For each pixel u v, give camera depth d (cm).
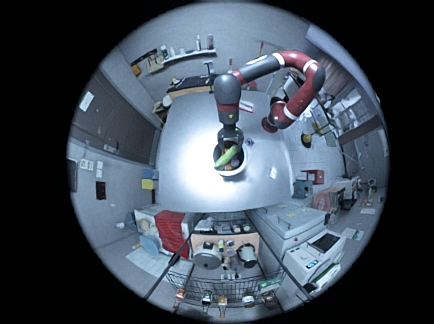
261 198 74.2
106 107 33.5
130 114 81.3
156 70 65.3
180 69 84.6
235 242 67.3
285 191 75.9
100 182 34.7
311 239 34.1
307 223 40.4
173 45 42.0
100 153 38.3
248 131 86.9
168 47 42.1
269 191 75.6
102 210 29.0
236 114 30.4
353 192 80.3
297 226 41.4
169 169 76.2
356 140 113.6
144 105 107.1
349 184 97.8
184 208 69.7
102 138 39.6
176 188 73.0
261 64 23.6
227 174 51.4
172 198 70.9
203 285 28.4
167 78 93.1
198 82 97.5
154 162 157.1
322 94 223.8
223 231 84.1
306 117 204.9
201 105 92.3
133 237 57.8
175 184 73.7
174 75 92.1
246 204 72.8
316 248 21.5
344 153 180.1
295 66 20.5
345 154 164.1
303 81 31.0
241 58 77.6
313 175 167.6
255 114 92.0
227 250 63.1
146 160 132.9
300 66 18.0
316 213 48.0
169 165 77.0
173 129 84.9
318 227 38.3
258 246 66.2
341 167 178.0
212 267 44.8
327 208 76.1
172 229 64.8
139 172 113.3
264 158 81.7
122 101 57.4
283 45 43.0
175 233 64.9
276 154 83.1
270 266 39.7
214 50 58.1
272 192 75.5
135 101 83.1
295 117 40.7
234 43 54.3
